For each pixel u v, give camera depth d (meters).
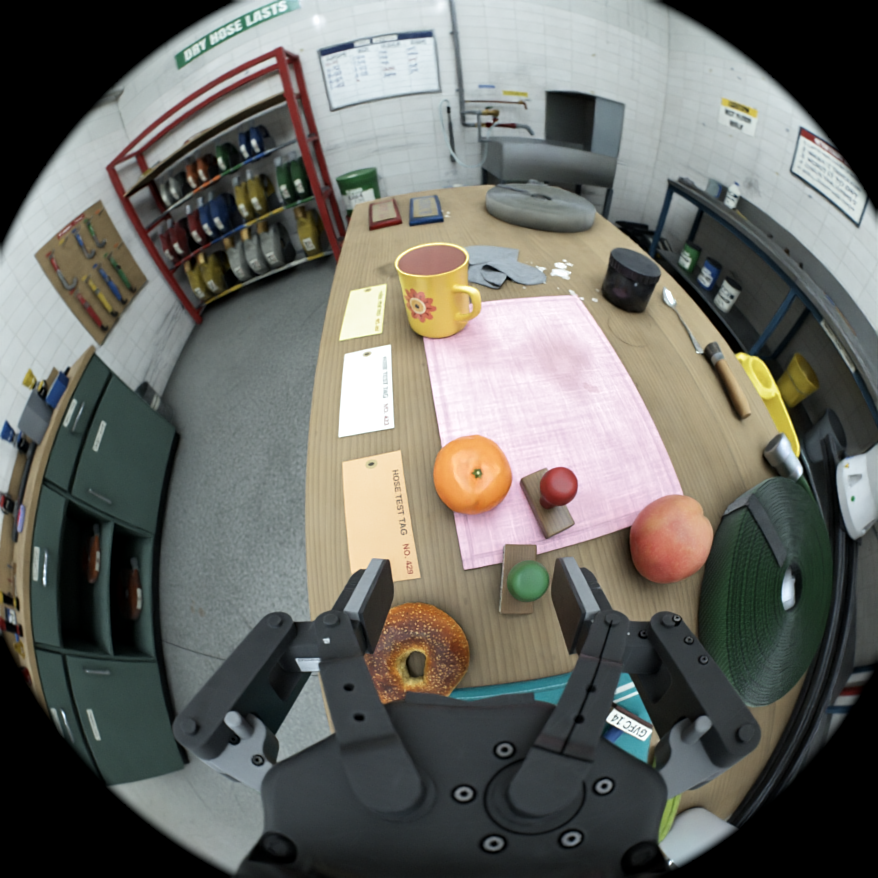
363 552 0.269
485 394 0.339
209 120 0.758
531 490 0.265
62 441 0.485
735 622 0.153
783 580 0.158
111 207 0.647
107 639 0.464
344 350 0.399
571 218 0.512
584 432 0.307
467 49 0.772
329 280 1.927
